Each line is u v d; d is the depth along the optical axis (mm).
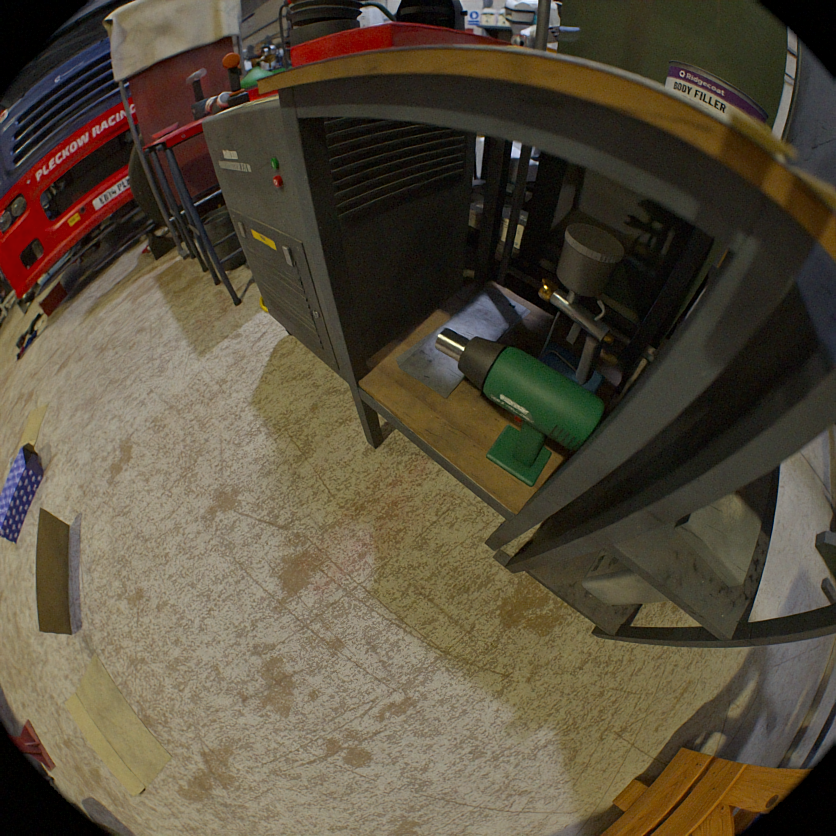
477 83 126
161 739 381
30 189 590
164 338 1174
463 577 740
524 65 93
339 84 175
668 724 443
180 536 755
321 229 363
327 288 452
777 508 752
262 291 911
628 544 329
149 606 626
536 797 384
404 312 856
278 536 781
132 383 1046
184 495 821
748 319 111
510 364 400
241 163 468
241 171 491
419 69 124
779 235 71
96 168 1076
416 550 776
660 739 419
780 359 133
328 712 545
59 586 520
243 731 478
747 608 252
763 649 476
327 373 1055
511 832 308
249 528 787
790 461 851
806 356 99
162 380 1050
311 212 341
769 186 56
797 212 50
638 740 438
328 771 444
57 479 788
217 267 1092
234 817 265
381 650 643
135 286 1449
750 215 79
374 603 705
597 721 503
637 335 584
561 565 640
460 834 319
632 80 68
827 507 692
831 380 70
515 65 96
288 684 577
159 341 1167
